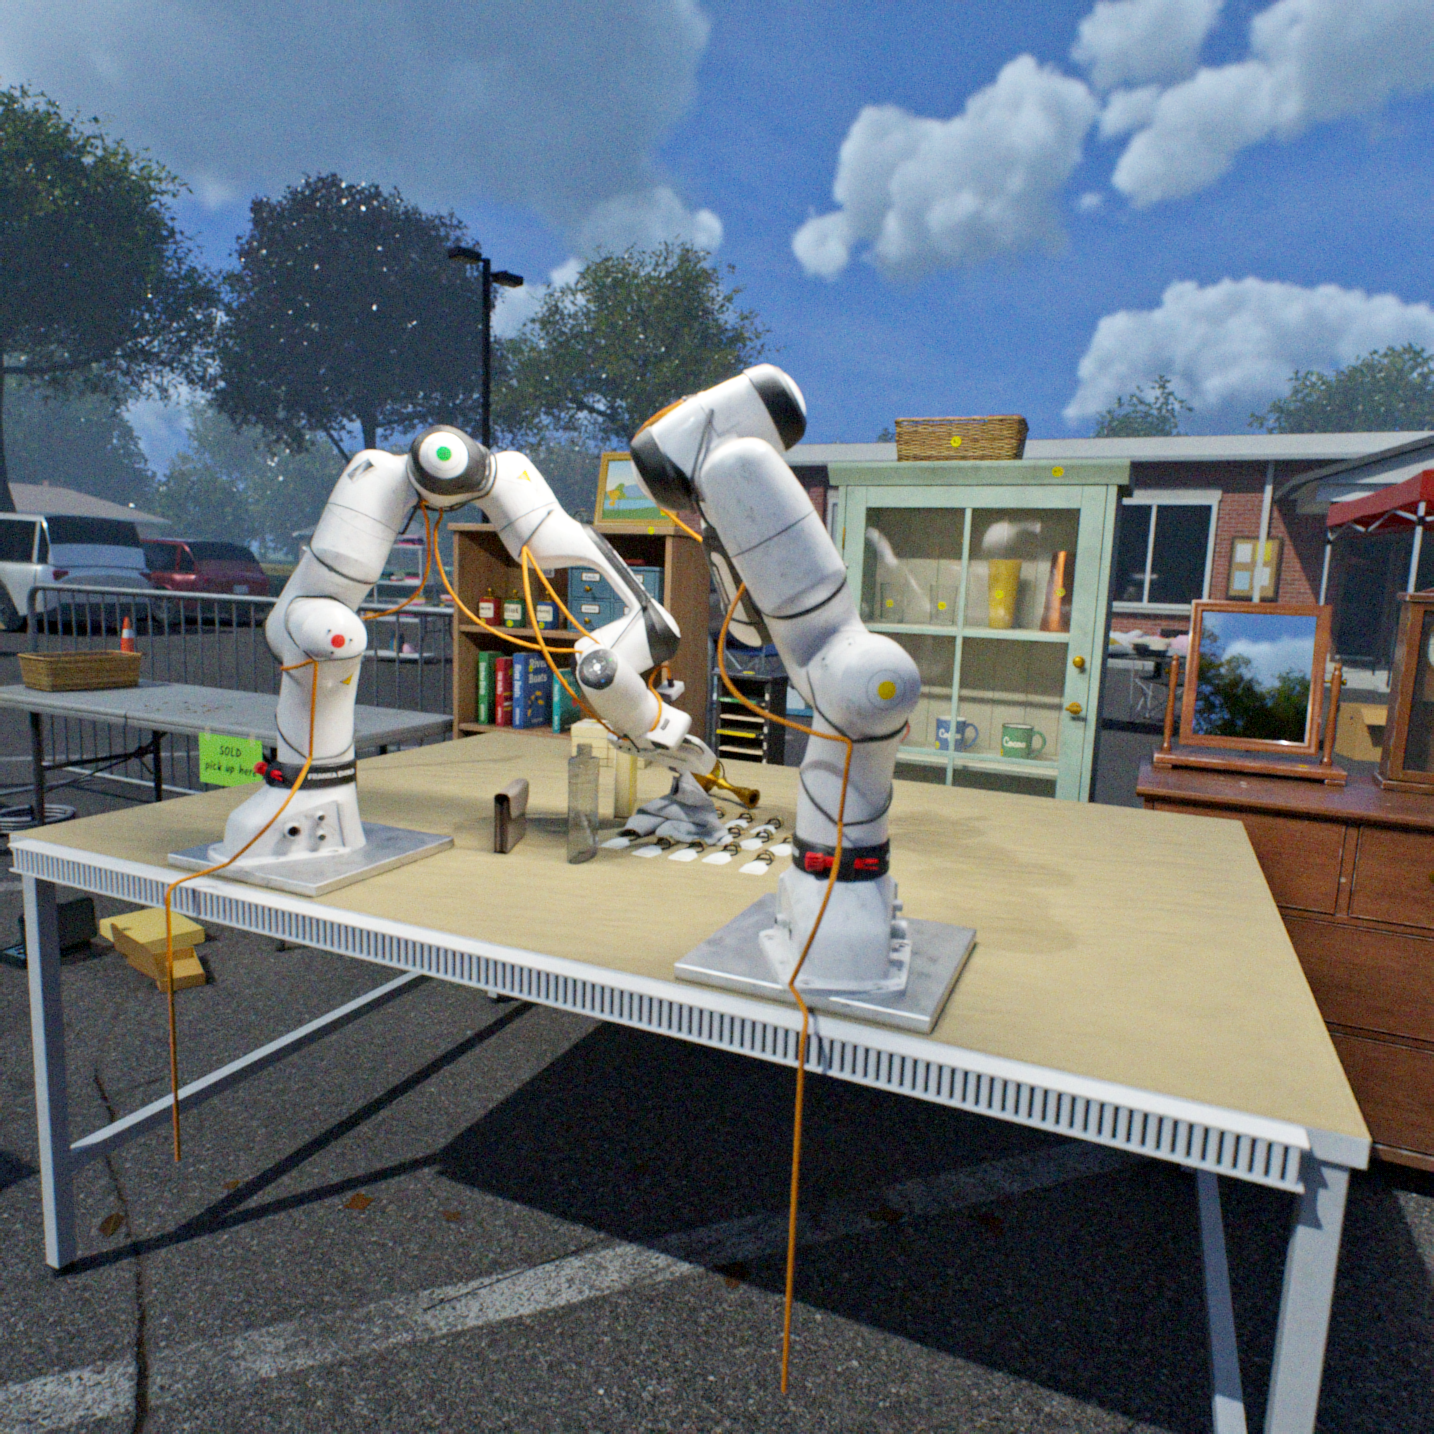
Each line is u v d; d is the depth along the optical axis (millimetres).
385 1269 1745
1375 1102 2041
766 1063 2542
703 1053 2582
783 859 1612
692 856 1607
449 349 36149
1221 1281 1490
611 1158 2103
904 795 2139
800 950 1072
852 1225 1914
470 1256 1786
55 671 3807
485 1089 2361
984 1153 2175
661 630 1557
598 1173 2048
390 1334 1598
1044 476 2240
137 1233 1813
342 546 1443
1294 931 2069
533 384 31899
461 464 1446
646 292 32063
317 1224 1857
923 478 2356
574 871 1504
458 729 3141
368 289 33209
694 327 32839
